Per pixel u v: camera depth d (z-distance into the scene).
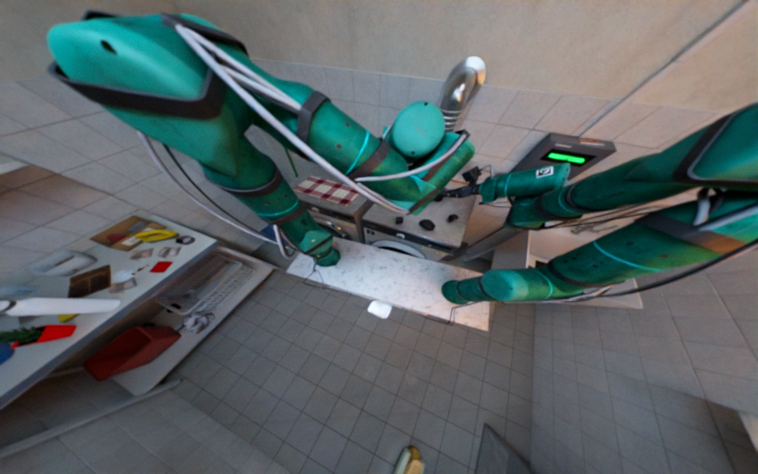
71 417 0.842
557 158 0.663
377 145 0.255
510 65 0.549
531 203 0.448
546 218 0.415
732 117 0.163
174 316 1.255
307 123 0.195
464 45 0.546
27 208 0.680
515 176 0.465
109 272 0.772
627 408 0.799
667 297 0.864
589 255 0.307
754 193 0.184
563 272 0.350
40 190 0.685
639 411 0.765
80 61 0.109
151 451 0.835
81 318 0.665
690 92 0.475
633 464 0.712
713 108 0.485
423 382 1.219
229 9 0.680
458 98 0.588
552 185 0.414
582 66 0.501
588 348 1.042
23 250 0.716
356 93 0.788
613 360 0.920
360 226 1.138
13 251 0.699
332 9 0.579
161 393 1.128
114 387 1.052
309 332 1.391
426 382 1.219
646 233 0.242
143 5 0.683
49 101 0.620
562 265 0.351
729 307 0.700
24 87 0.576
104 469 0.723
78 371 1.061
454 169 0.325
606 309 1.061
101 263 0.801
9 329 0.640
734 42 0.396
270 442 1.045
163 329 1.146
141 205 0.946
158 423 0.958
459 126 0.757
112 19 0.114
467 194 0.587
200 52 0.128
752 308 0.657
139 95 0.124
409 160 0.336
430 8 0.505
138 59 0.111
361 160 0.255
